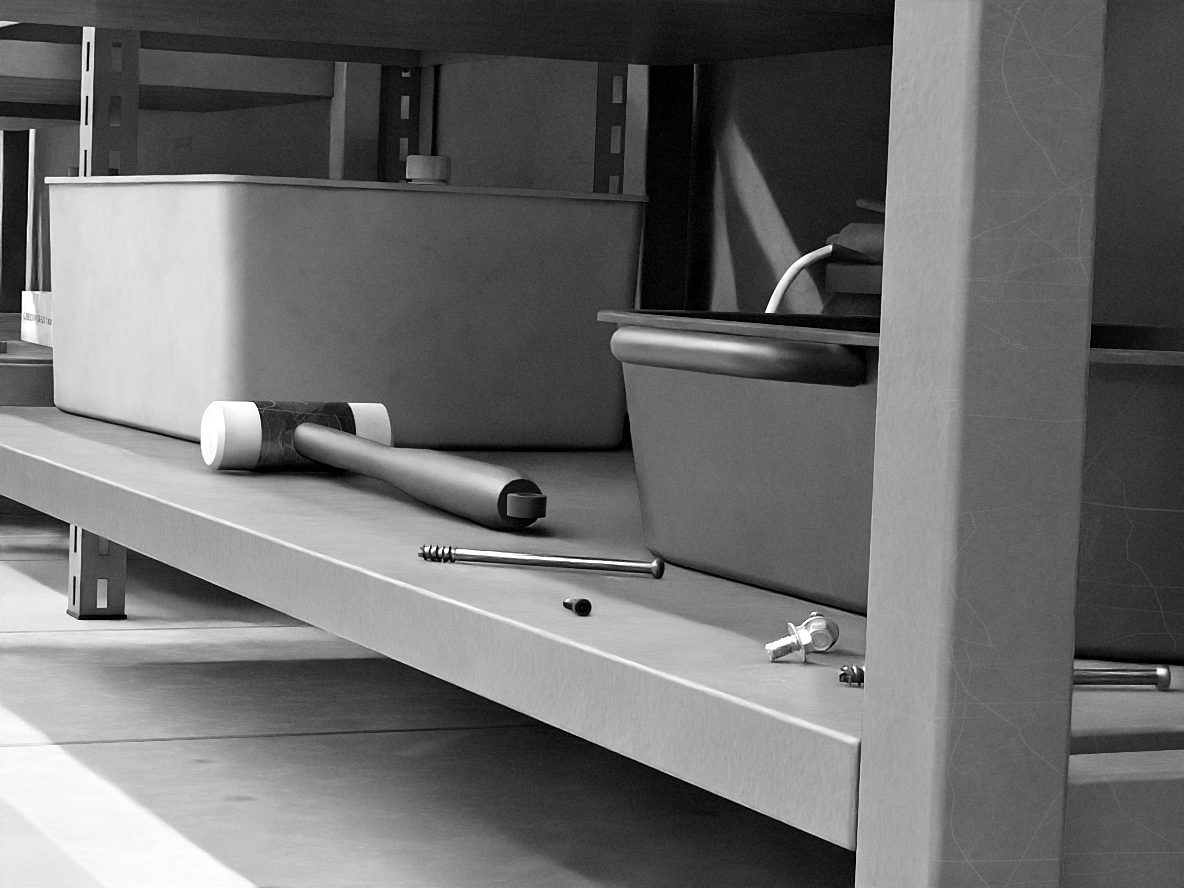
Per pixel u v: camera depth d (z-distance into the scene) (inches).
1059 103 27.51
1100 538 34.99
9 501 120.51
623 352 40.95
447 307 66.98
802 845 56.13
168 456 62.57
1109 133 67.34
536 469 62.89
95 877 51.00
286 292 65.08
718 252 85.88
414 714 69.95
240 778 60.88
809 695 31.81
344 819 56.96
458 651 38.92
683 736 32.59
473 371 67.49
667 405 43.67
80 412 74.60
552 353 68.41
